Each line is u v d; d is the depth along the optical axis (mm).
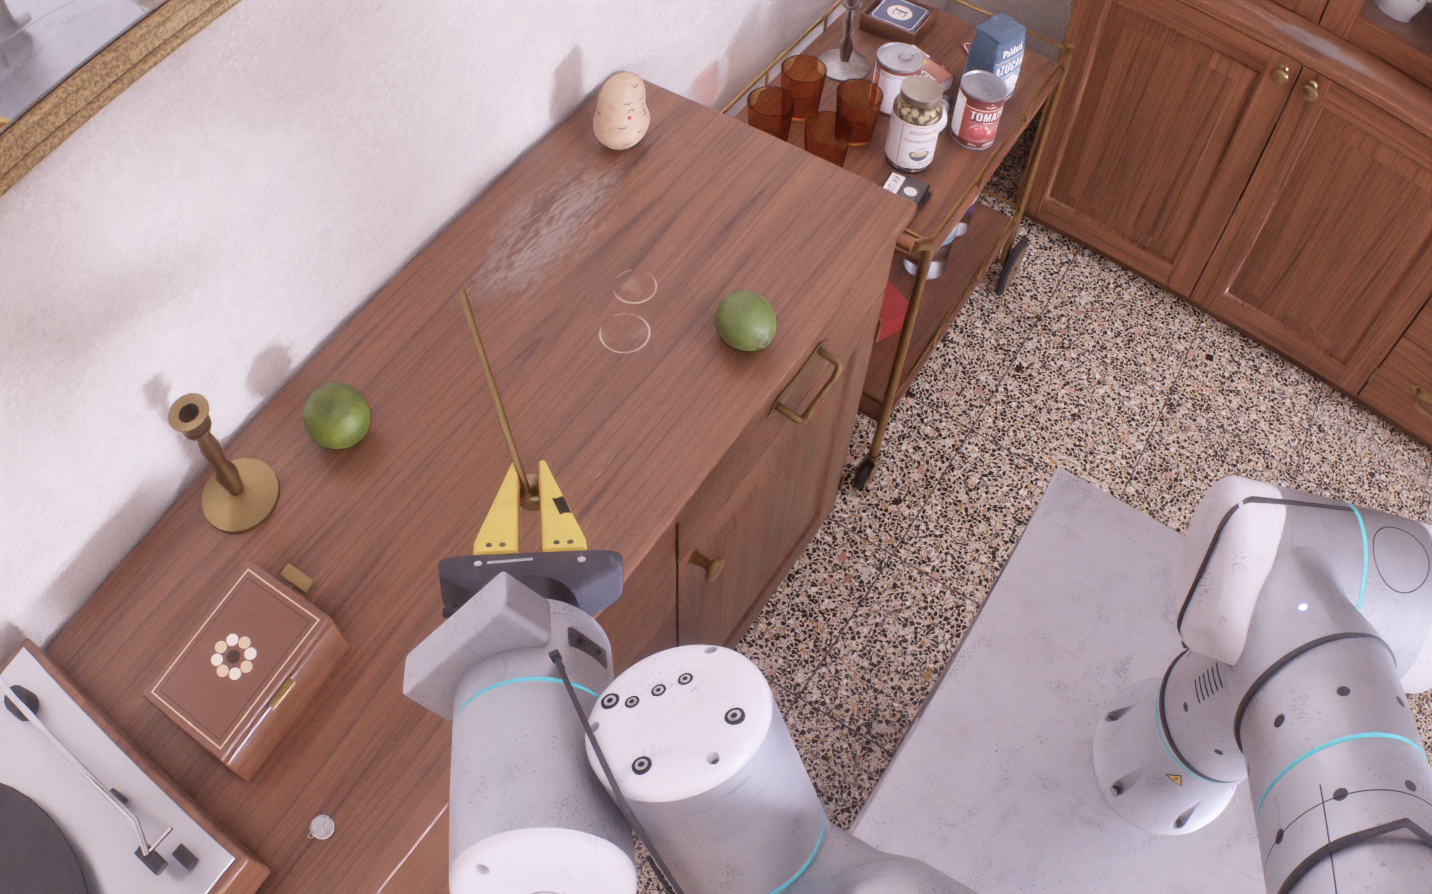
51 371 889
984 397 2231
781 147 1401
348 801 960
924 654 1941
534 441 1166
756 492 1439
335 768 976
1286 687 536
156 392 1031
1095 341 2312
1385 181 1758
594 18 1371
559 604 672
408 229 1275
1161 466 2148
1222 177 2009
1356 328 2043
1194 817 918
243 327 1104
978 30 1664
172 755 974
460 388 1200
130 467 1045
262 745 960
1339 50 1710
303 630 972
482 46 1208
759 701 550
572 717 595
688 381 1207
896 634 1961
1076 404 2225
